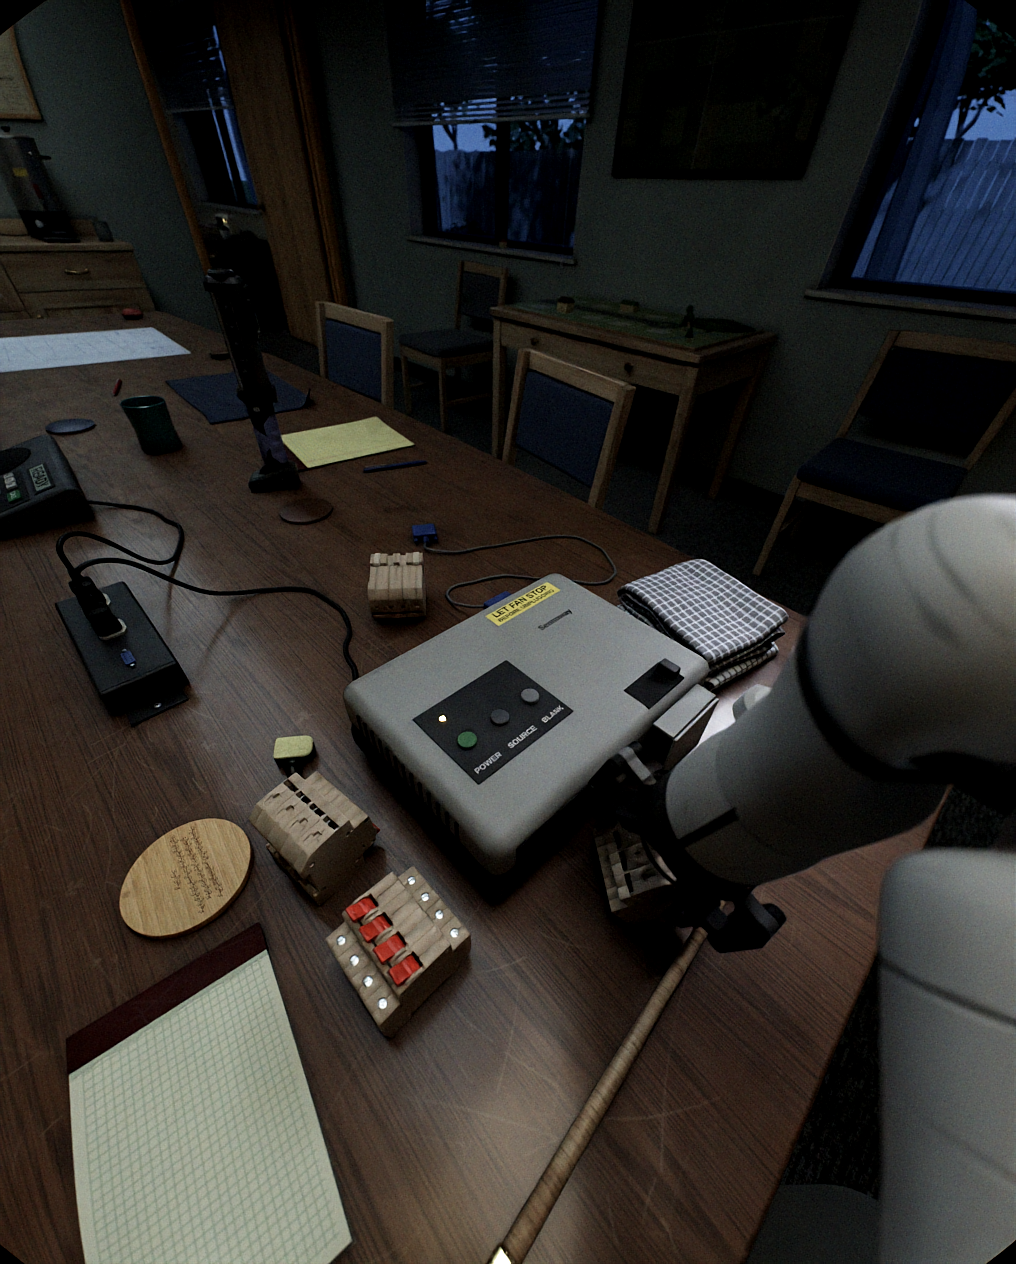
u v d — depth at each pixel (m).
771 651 0.665
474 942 0.414
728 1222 0.309
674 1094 0.349
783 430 2.371
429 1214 0.307
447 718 0.452
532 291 3.021
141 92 3.014
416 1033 0.369
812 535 2.424
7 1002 0.379
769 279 2.158
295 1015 0.375
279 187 4.114
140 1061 0.352
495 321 2.503
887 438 2.105
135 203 3.208
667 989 0.383
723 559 2.239
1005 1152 0.099
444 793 0.402
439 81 2.839
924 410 1.887
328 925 0.420
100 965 0.396
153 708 0.581
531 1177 0.319
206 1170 0.315
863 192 1.921
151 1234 0.297
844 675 0.146
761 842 0.224
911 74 1.738
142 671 0.575
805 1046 0.371
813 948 0.419
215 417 1.281
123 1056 0.354
